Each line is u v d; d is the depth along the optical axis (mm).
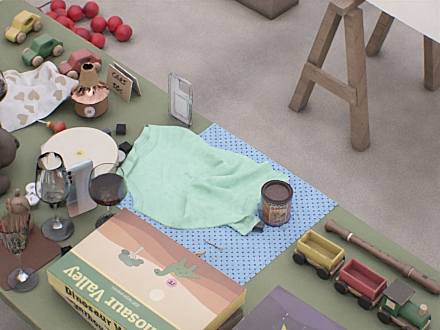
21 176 2432
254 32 4126
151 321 2011
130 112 2613
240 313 2096
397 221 3387
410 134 3707
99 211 2358
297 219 2359
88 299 2045
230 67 3954
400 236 3338
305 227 2341
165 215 2352
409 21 3153
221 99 3812
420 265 2267
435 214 3415
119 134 2551
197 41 4069
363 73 3455
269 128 3703
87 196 2322
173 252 2145
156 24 4145
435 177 3546
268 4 4146
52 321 2121
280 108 3786
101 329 2085
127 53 3999
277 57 4010
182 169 2463
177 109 2577
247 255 2274
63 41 2825
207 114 3748
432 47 3768
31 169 2451
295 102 3747
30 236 2291
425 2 3201
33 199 2355
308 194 2417
